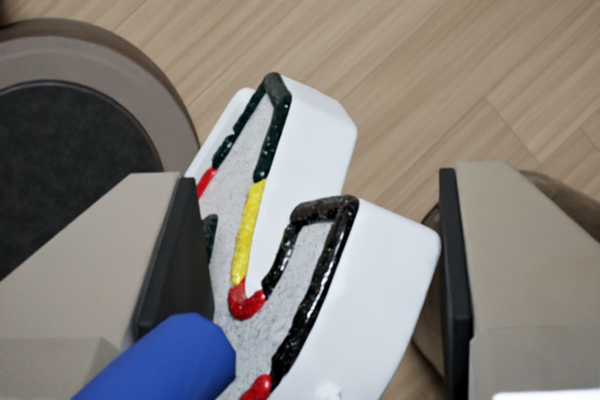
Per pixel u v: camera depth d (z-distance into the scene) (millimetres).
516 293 105
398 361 119
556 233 114
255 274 141
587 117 456
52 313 108
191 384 75
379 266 119
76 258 117
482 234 115
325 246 119
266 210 148
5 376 93
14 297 111
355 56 426
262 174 151
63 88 334
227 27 411
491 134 448
